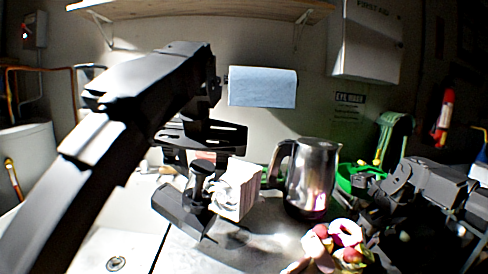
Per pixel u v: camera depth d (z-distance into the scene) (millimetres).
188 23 704
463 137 969
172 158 250
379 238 257
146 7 577
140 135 97
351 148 907
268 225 477
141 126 99
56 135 785
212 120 263
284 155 504
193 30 714
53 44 659
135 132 93
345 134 883
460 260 697
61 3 605
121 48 708
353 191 627
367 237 300
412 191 1048
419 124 846
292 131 857
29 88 702
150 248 659
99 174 74
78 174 68
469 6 674
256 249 390
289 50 759
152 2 543
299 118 842
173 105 143
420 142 938
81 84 729
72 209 59
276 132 853
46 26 617
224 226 467
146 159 718
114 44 699
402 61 790
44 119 613
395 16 589
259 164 802
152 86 108
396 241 854
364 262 282
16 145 430
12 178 382
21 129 448
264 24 723
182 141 223
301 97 815
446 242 810
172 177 725
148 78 111
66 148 78
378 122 841
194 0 554
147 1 530
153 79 110
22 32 609
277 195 634
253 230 456
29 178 480
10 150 408
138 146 96
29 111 736
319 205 464
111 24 669
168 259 340
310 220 480
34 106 732
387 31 608
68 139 84
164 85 123
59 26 638
